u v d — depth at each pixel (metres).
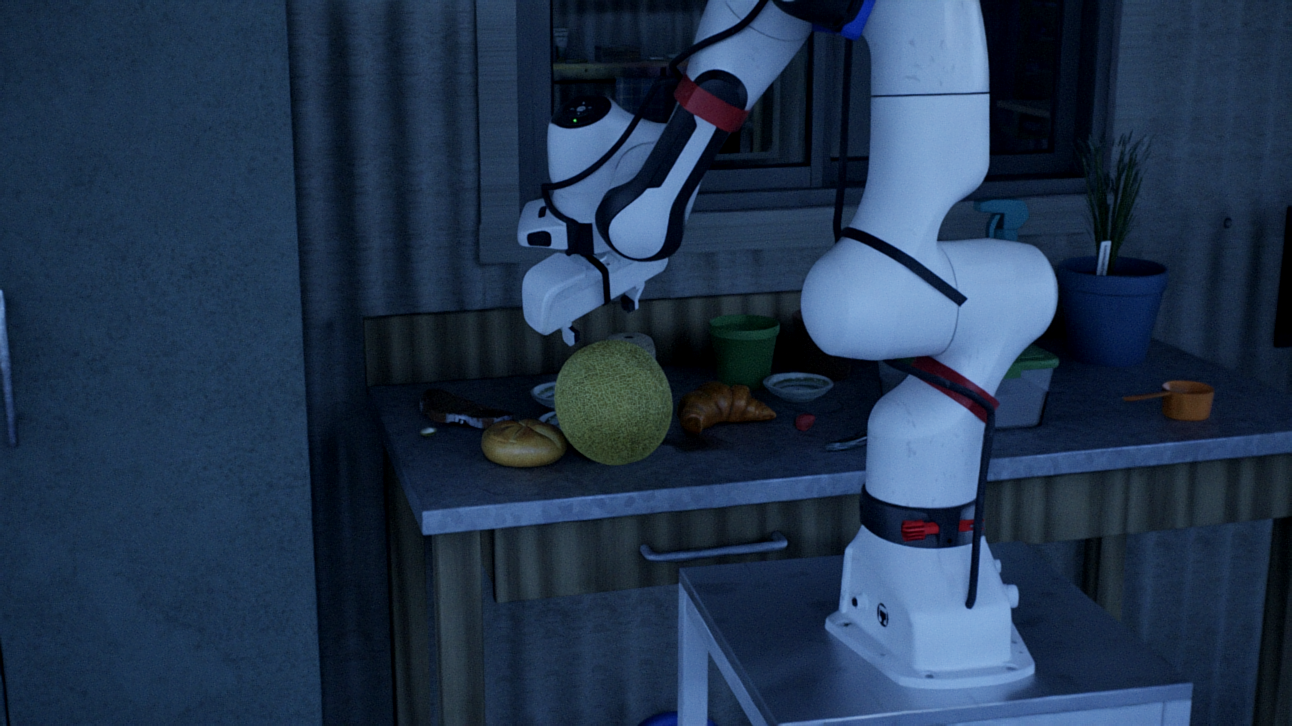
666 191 1.790
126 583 1.935
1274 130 2.717
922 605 1.558
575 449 2.087
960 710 1.503
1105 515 2.149
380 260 2.365
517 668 2.575
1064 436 2.143
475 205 2.372
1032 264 1.586
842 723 1.481
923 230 1.529
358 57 2.276
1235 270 2.754
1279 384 2.824
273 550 1.973
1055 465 2.080
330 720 2.503
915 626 1.554
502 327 2.393
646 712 2.666
